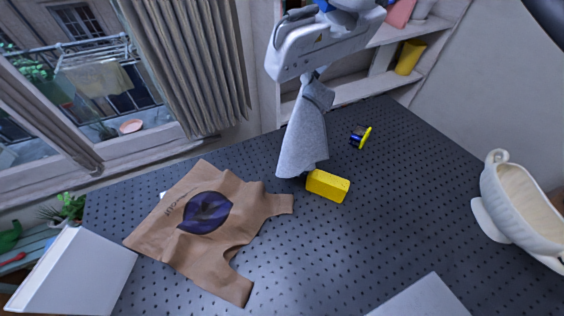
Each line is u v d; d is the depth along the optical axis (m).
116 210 0.632
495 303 0.464
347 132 0.827
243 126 1.221
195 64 0.715
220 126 0.920
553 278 0.492
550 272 0.500
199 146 1.141
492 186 0.541
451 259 0.523
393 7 0.961
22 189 0.931
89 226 0.601
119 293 0.489
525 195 0.541
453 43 1.120
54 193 0.987
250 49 0.917
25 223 1.058
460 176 0.682
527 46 0.886
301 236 0.569
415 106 1.439
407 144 0.778
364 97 1.118
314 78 0.362
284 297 0.480
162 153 1.091
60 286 0.359
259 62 0.897
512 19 0.899
